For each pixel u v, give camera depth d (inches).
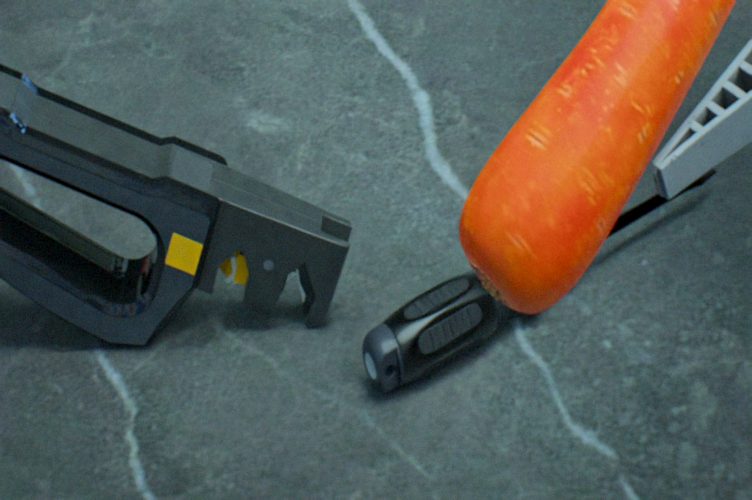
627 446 32.77
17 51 44.70
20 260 35.52
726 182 37.93
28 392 35.63
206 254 35.33
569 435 33.15
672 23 23.37
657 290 35.74
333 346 35.66
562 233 23.13
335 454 33.49
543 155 23.23
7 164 41.30
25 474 33.97
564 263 23.26
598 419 33.36
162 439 34.28
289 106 41.73
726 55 41.23
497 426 33.54
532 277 23.23
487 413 33.82
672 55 23.37
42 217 36.42
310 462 33.41
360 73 42.37
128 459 33.98
